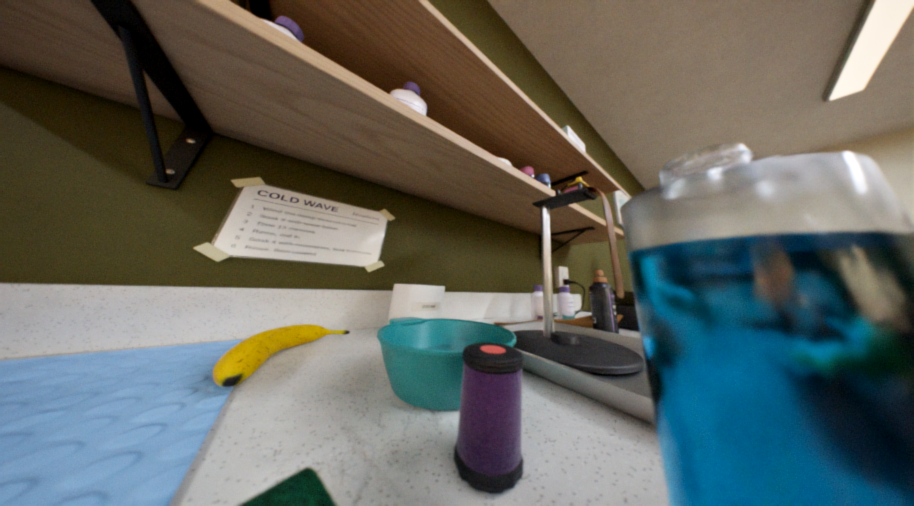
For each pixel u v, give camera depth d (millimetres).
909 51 1078
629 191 2047
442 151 330
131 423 118
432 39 373
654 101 1435
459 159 349
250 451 106
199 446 105
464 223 598
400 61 414
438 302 341
